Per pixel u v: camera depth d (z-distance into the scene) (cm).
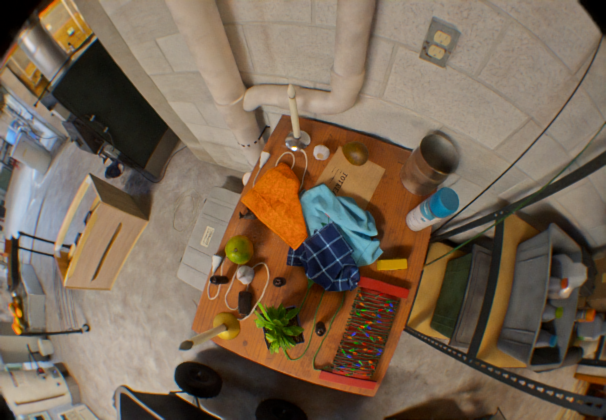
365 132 72.7
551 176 41.1
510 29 16.1
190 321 132.2
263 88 59.8
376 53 40.6
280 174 63.3
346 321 56.9
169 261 142.4
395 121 61.4
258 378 122.6
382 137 71.6
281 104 60.7
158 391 116.9
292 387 120.8
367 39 33.7
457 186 78.0
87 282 107.9
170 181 157.6
